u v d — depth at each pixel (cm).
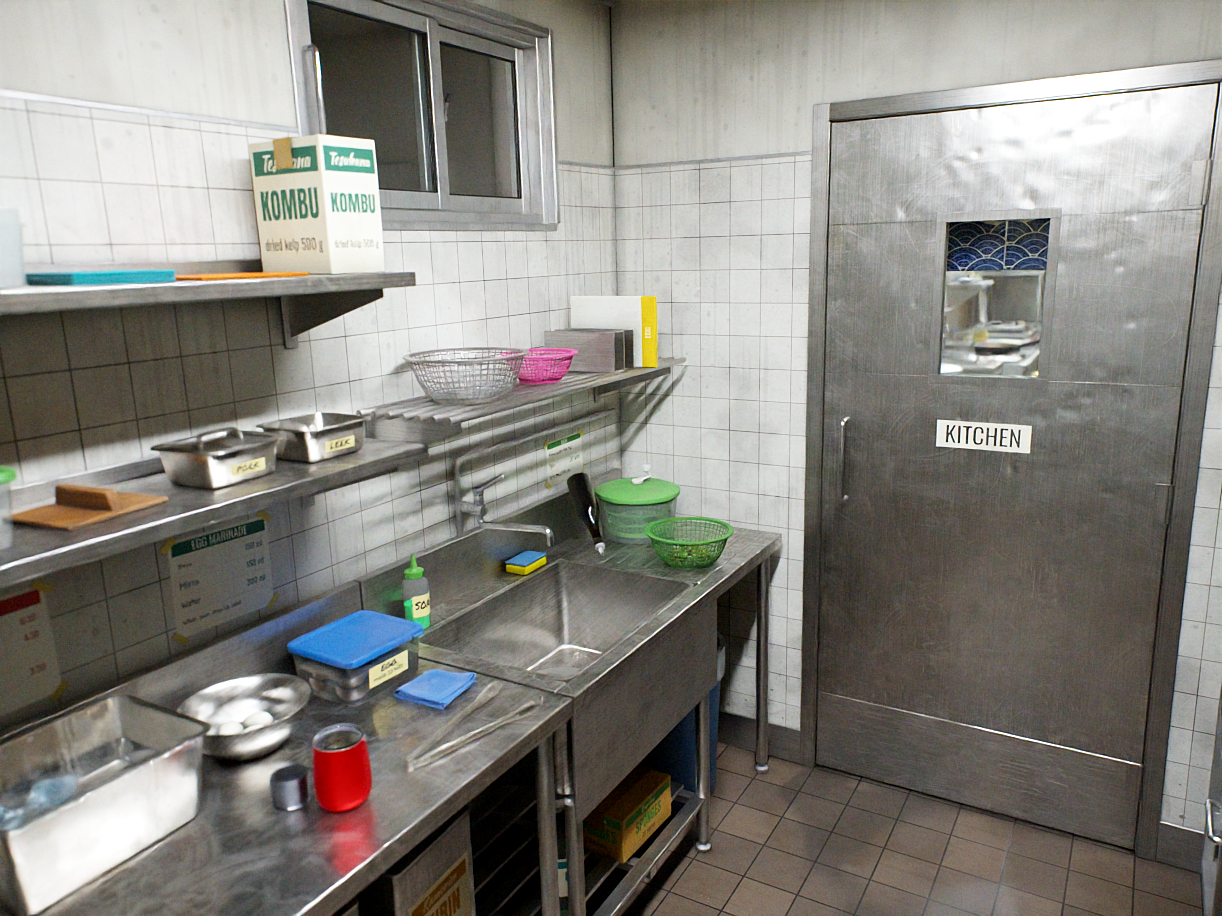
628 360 261.6
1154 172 222.1
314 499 198.5
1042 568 252.9
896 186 251.9
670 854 260.1
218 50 170.8
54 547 124.5
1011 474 252.0
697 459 300.0
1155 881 245.8
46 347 148.7
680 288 290.7
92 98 152.0
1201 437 227.5
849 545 279.6
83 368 154.1
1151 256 225.7
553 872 188.4
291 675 194.2
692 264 286.9
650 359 260.4
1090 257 232.2
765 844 263.4
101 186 154.1
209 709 173.4
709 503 301.0
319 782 146.8
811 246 266.1
